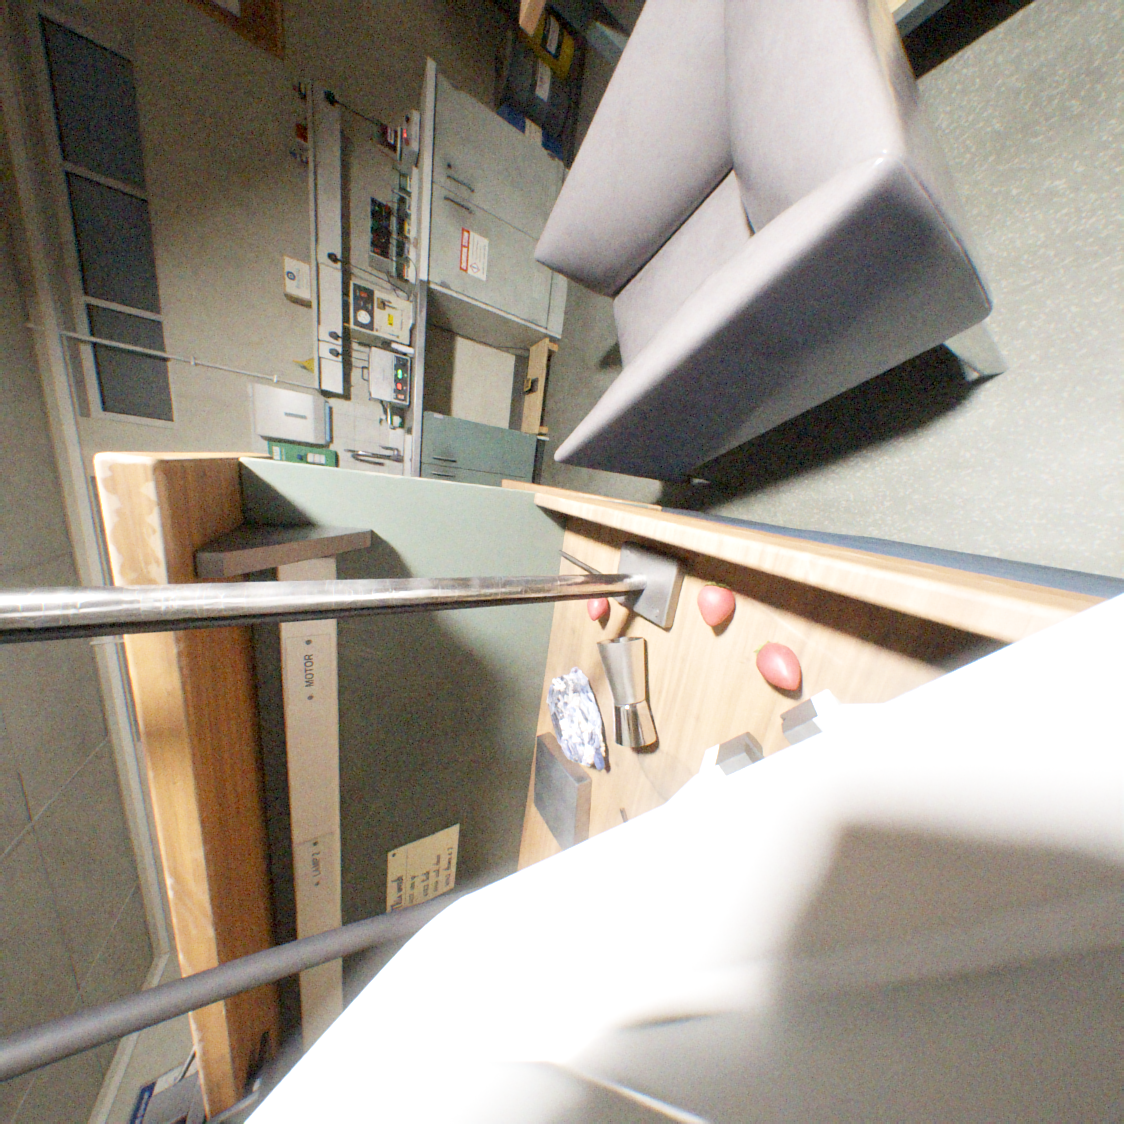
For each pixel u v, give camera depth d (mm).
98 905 1993
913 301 481
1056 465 653
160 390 1893
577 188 823
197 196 1717
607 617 356
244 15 1637
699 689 259
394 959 81
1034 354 675
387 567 338
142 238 1730
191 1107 267
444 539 359
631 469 970
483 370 2604
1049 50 661
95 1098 1975
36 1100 1613
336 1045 61
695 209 813
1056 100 654
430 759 422
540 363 2312
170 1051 2167
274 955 149
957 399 762
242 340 1927
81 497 1770
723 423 763
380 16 1864
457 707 422
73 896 1819
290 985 408
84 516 1792
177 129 1635
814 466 1001
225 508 238
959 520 759
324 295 1927
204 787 207
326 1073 55
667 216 810
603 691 362
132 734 2132
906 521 832
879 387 876
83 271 1667
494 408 2719
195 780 201
